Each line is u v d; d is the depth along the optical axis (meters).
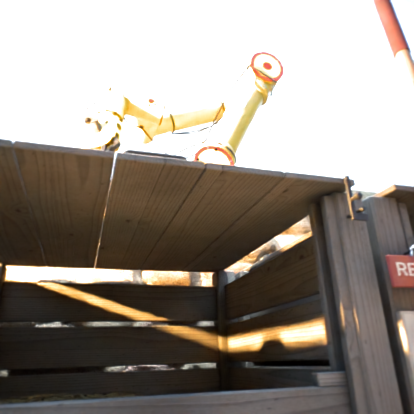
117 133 1.062
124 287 1.348
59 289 1.286
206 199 0.822
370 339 0.698
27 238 1.030
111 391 1.223
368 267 0.752
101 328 1.280
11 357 1.178
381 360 0.689
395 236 0.799
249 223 0.974
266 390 0.638
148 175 0.708
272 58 1.273
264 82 1.233
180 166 0.680
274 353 1.028
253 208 0.879
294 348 0.936
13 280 1.376
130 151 0.722
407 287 0.723
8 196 0.775
